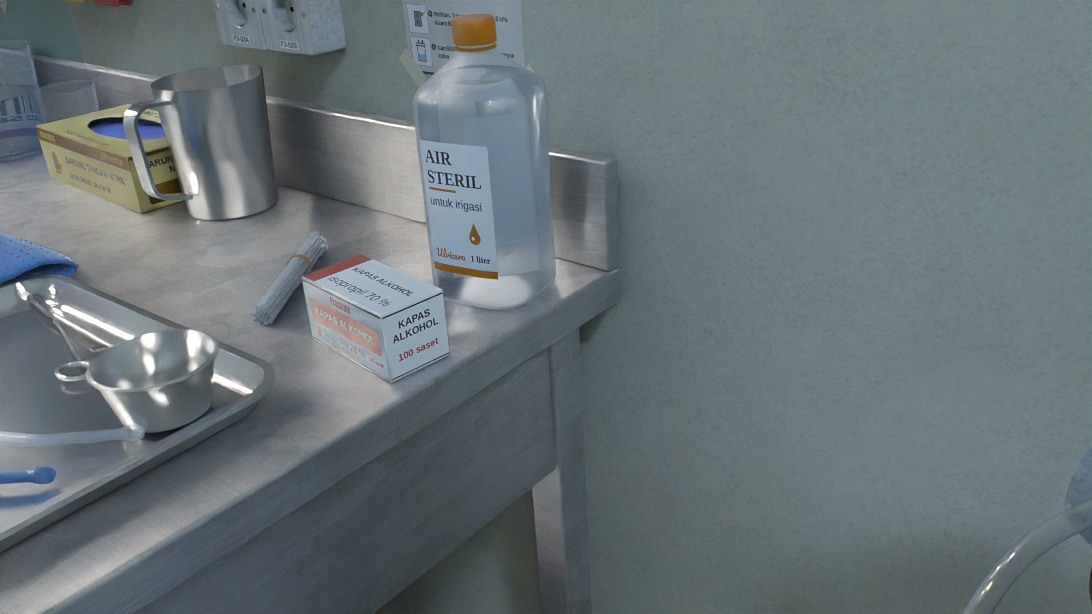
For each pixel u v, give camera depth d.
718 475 0.880
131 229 0.997
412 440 0.725
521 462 0.847
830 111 0.677
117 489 0.583
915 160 0.652
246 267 0.887
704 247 0.792
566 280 0.821
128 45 1.253
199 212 1.004
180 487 0.581
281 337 0.754
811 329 0.756
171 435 0.593
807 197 0.714
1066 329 0.632
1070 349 0.635
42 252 0.866
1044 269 0.626
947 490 0.734
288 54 1.045
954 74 0.615
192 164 0.975
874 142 0.665
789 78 0.687
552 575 0.965
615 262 0.833
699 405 0.862
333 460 0.623
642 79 0.767
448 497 0.777
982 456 0.705
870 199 0.683
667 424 0.896
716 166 0.754
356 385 0.680
